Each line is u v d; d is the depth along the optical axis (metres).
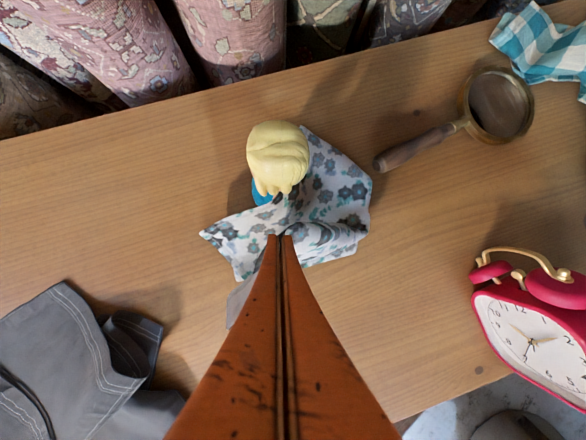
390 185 0.249
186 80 0.291
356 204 0.231
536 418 0.425
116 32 0.190
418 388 0.240
